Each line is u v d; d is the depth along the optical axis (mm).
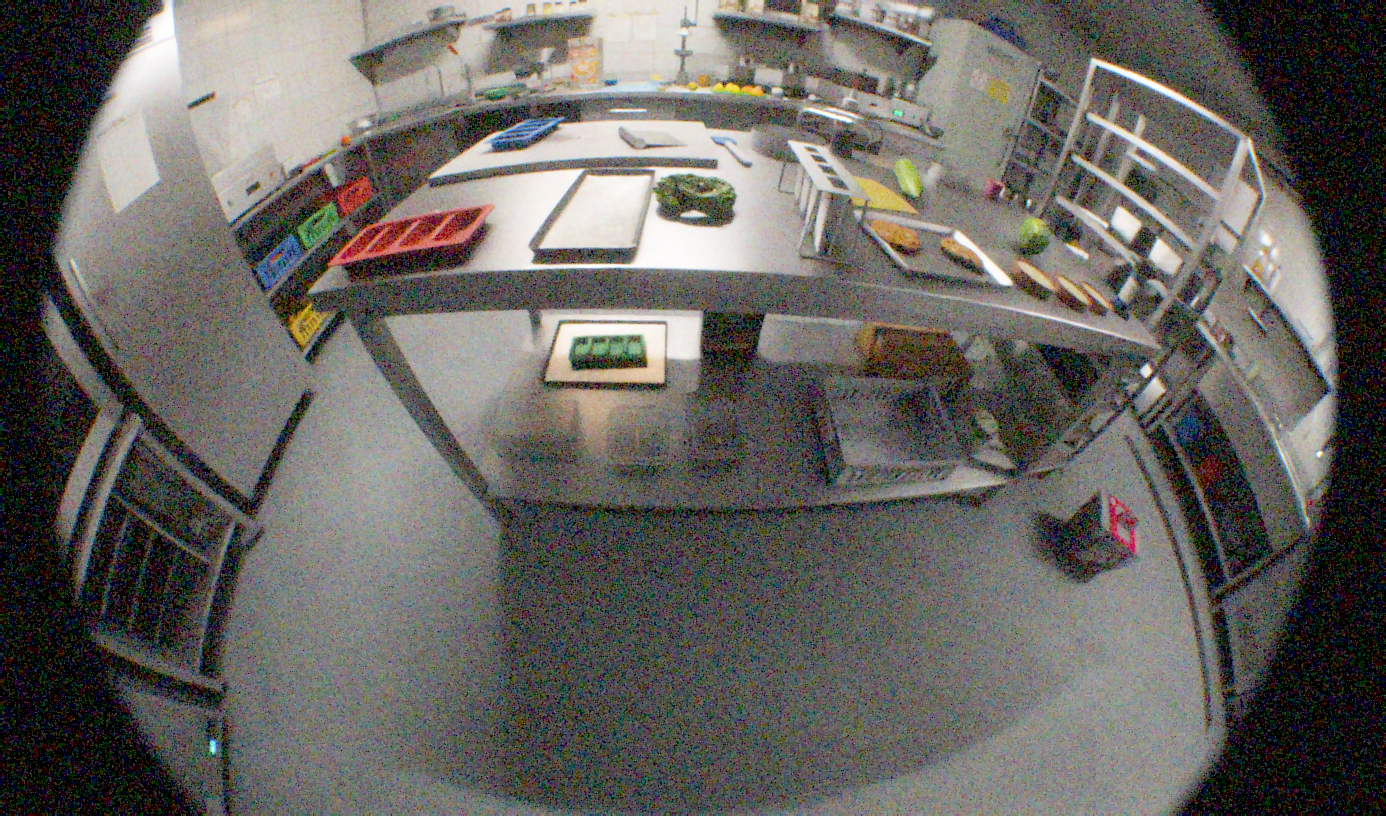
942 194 775
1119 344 469
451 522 1056
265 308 934
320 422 1233
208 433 652
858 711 751
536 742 670
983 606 918
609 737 706
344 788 391
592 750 676
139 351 330
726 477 993
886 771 615
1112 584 859
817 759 667
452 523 1054
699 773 652
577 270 399
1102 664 646
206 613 453
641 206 509
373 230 446
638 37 1832
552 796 570
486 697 729
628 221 474
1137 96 390
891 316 503
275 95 897
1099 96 1440
